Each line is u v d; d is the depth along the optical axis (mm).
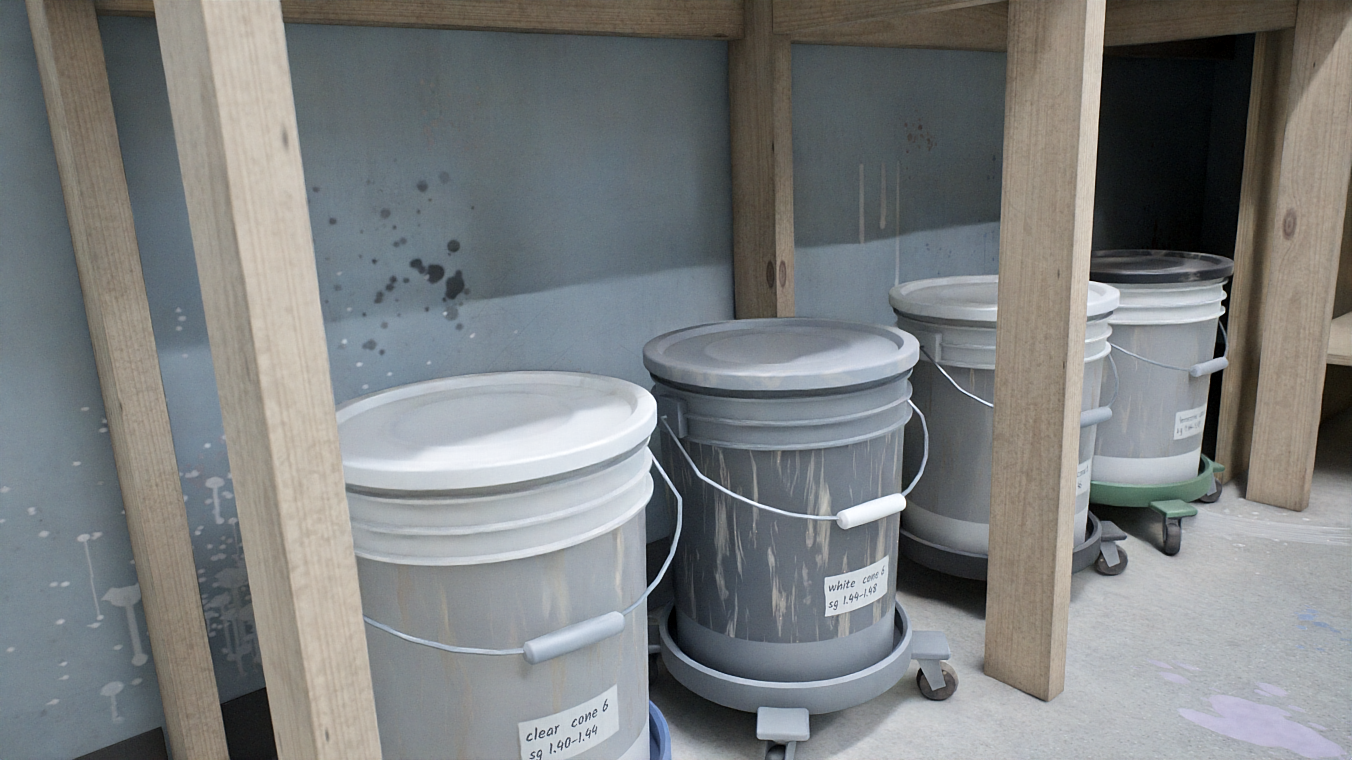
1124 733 1086
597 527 780
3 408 876
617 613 790
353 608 553
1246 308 1742
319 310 513
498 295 1188
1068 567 1127
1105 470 1572
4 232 856
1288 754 1037
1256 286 1756
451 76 1103
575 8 1145
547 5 1120
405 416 878
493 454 758
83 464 925
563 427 816
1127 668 1215
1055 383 1064
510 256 1190
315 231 1032
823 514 994
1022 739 1084
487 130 1143
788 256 1374
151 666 994
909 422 1384
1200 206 2459
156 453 878
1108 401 1541
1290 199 1587
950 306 1258
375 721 574
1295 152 1569
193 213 536
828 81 1505
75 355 906
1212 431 2118
